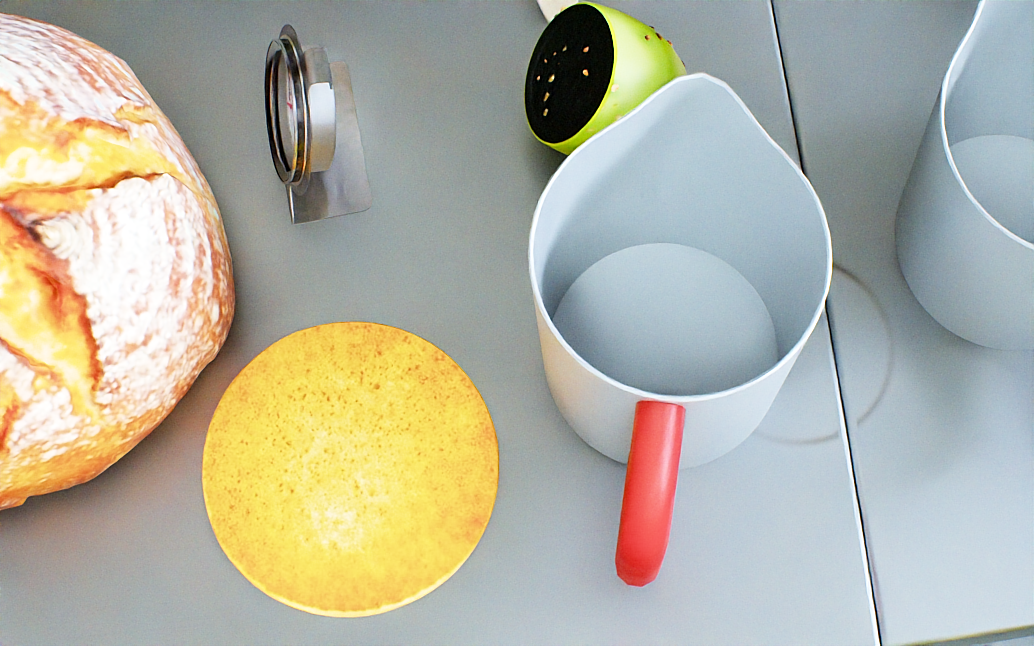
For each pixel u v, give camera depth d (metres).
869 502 0.780
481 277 0.809
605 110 0.768
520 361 0.798
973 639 0.771
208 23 0.844
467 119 0.829
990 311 0.750
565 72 0.788
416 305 0.805
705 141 0.729
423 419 0.788
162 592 0.772
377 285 0.808
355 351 0.797
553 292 0.776
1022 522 0.776
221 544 0.775
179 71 0.837
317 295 0.807
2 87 0.728
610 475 0.784
